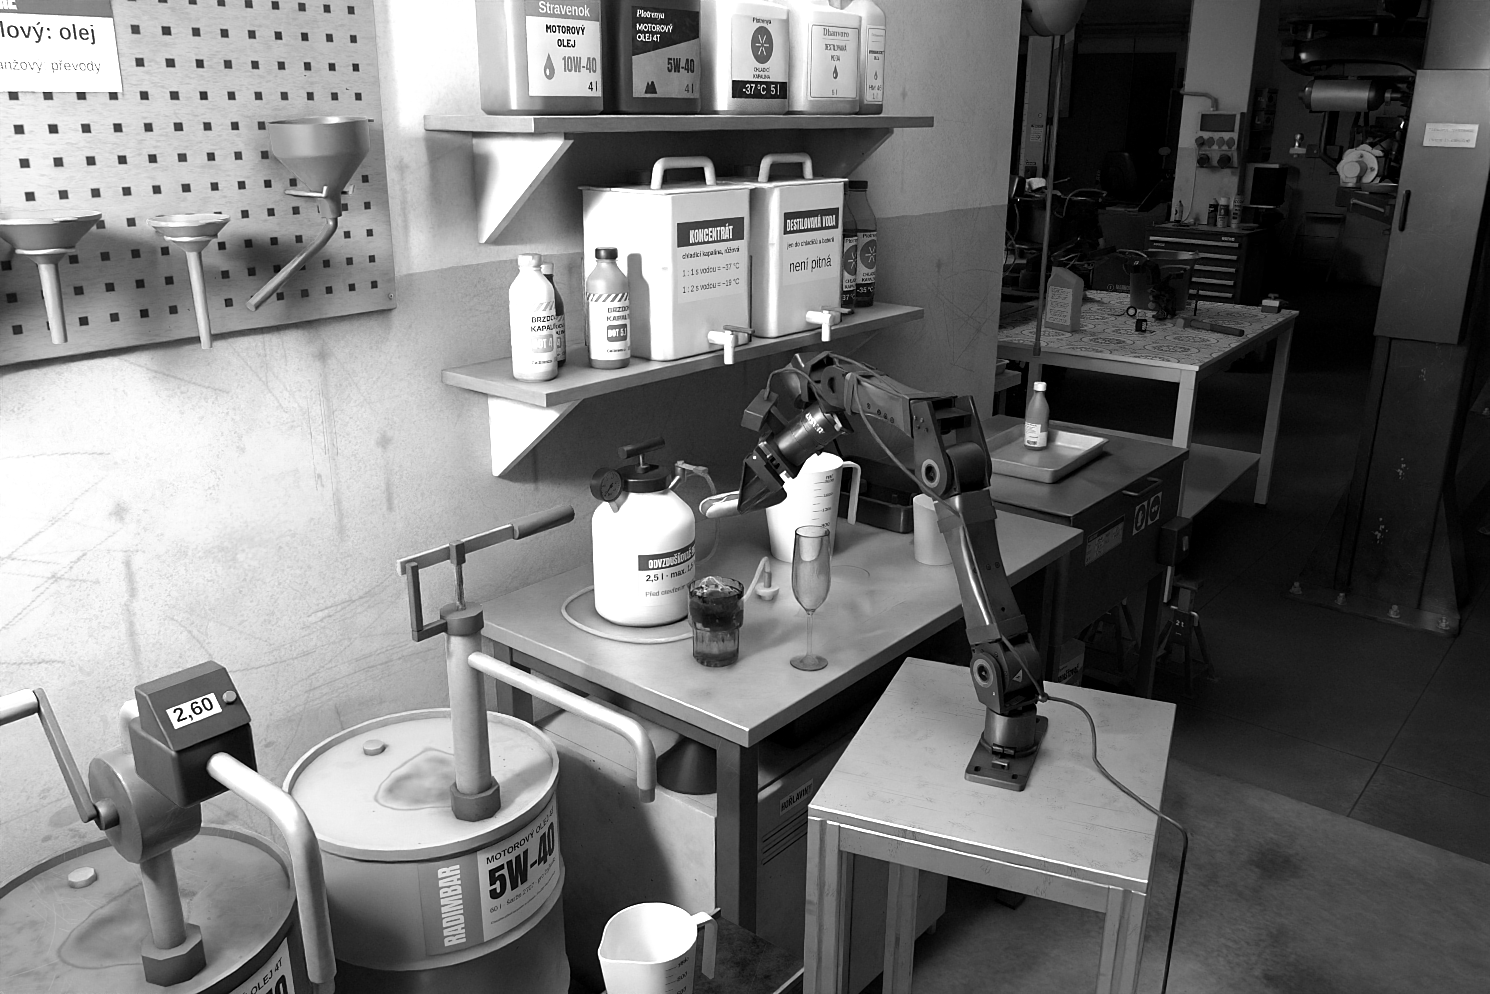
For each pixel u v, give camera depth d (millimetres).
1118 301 5386
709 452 2486
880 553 2308
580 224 2083
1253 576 4646
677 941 1536
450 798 1693
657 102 1914
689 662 1850
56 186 1411
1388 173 5309
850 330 2351
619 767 2012
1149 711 1672
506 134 1820
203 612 1687
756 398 1833
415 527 1944
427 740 1847
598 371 1916
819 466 2318
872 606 2063
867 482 2713
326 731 1891
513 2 1672
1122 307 5224
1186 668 3691
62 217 1373
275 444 1720
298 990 1473
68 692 1561
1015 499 2601
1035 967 2517
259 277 1633
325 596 1839
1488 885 2787
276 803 1055
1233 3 8082
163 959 1311
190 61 1501
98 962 1357
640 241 1951
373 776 1746
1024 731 1526
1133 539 2830
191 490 1636
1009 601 1545
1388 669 3877
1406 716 3574
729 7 1986
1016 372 3989
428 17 1767
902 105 2768
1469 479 5803
